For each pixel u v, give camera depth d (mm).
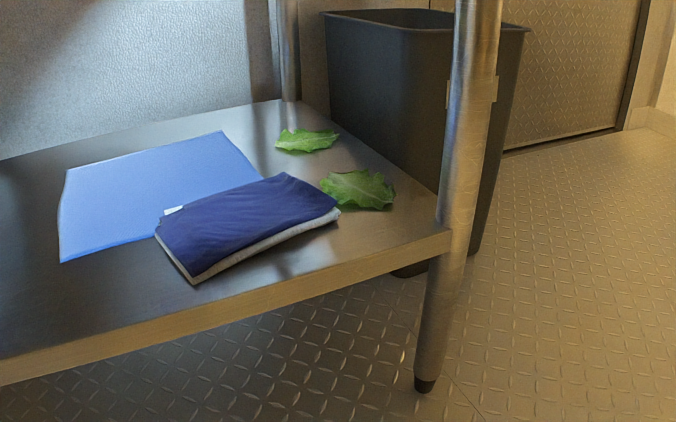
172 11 710
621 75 1413
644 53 1367
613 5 1216
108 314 332
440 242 431
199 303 345
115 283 366
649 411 522
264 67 840
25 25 605
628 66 1407
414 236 420
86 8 640
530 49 1155
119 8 666
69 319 325
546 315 714
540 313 719
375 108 699
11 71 629
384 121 684
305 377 628
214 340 692
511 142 1311
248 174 543
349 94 772
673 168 1238
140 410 570
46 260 396
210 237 403
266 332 708
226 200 461
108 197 505
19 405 556
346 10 806
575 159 1283
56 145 731
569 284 780
